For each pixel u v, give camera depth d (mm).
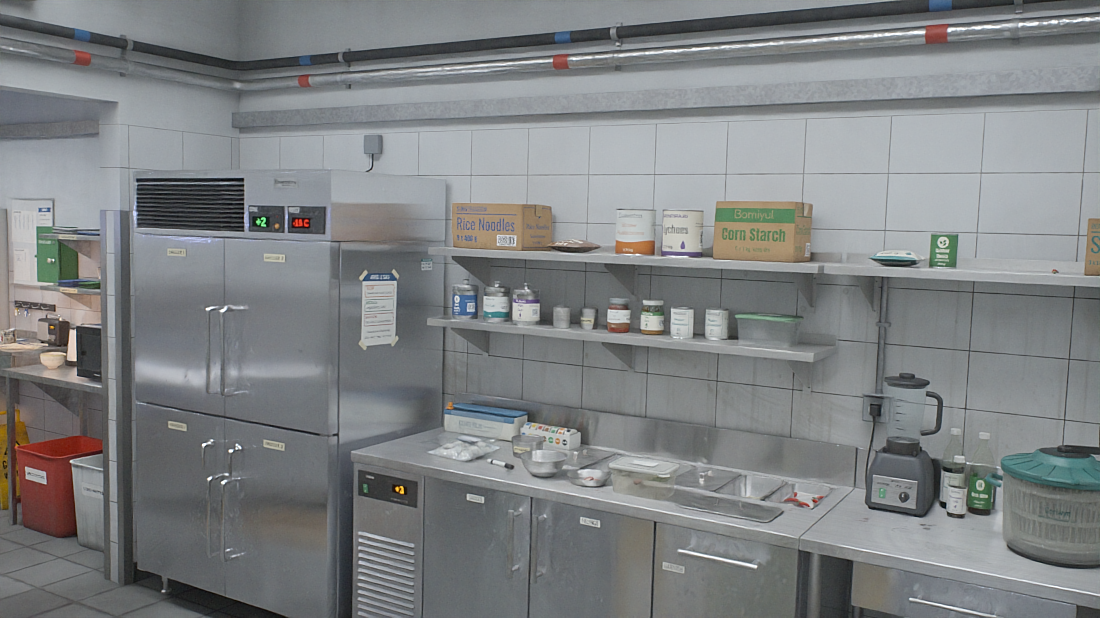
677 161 3773
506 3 4137
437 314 4337
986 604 2641
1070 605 2535
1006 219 3183
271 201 3880
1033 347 3164
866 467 3401
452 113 4258
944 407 3318
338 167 4692
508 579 3468
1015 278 2906
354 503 3835
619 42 3854
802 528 2977
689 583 3100
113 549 4658
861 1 3379
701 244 3577
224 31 4911
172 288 4224
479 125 4248
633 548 3197
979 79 3153
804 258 3410
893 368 3398
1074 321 3098
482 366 4318
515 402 4209
